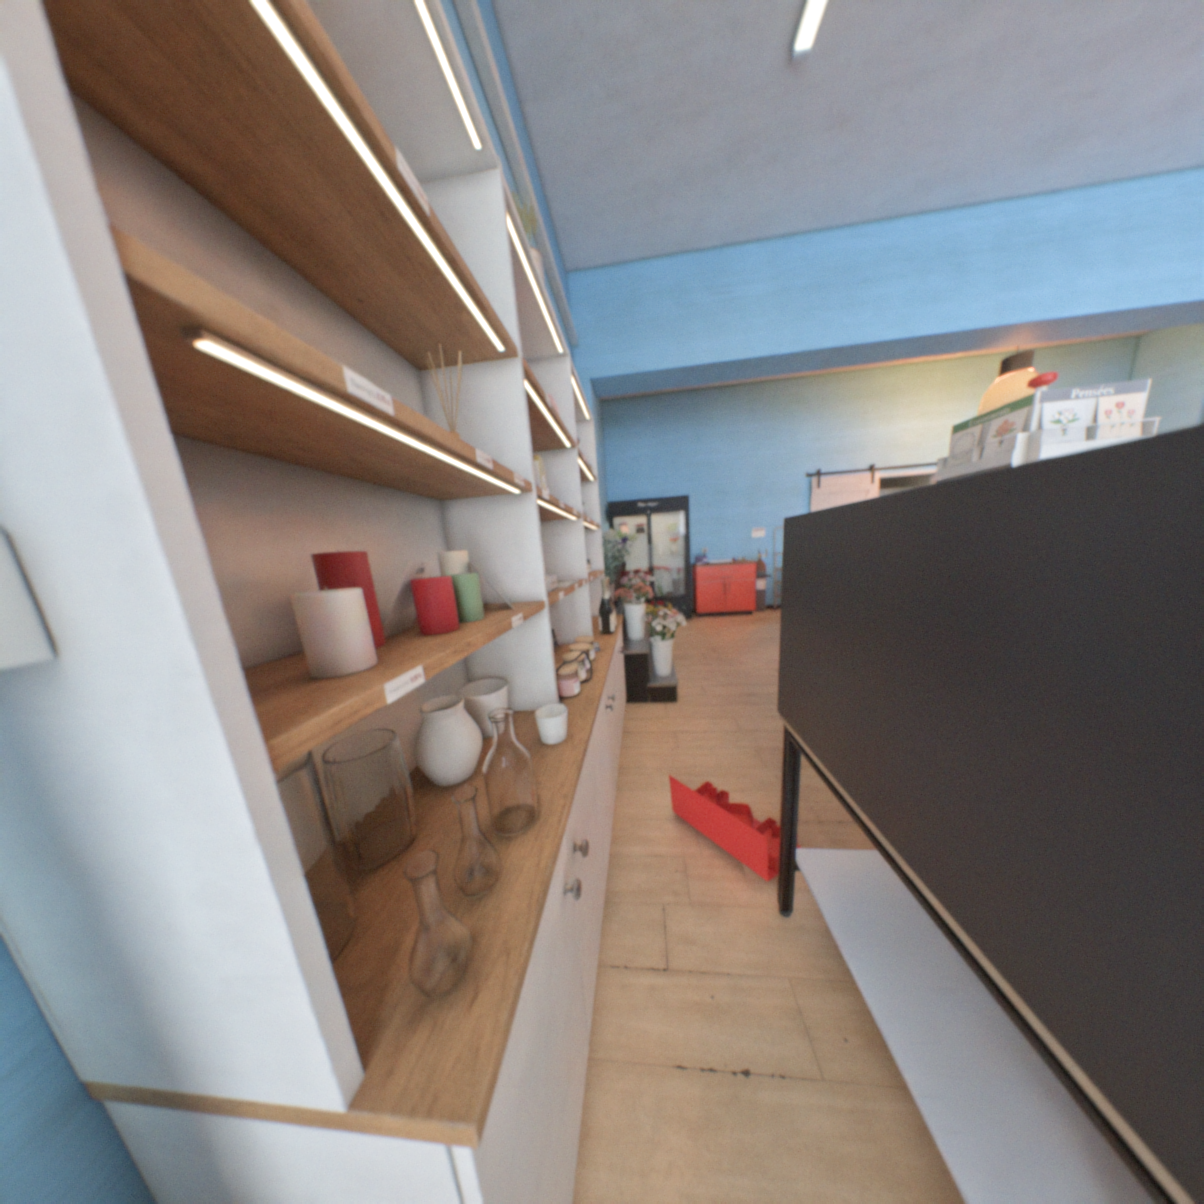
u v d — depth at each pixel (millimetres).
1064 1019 327
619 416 5779
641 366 3190
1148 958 269
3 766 251
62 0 294
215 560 447
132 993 293
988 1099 593
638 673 2713
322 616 389
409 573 597
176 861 254
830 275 2908
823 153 2284
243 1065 299
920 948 814
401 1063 326
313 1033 280
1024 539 341
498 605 946
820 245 2872
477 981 386
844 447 5547
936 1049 655
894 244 2823
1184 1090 253
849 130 2165
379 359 754
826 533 703
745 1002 917
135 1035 305
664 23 1669
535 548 956
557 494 1667
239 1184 349
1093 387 946
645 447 5840
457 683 1001
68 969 295
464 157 757
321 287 607
